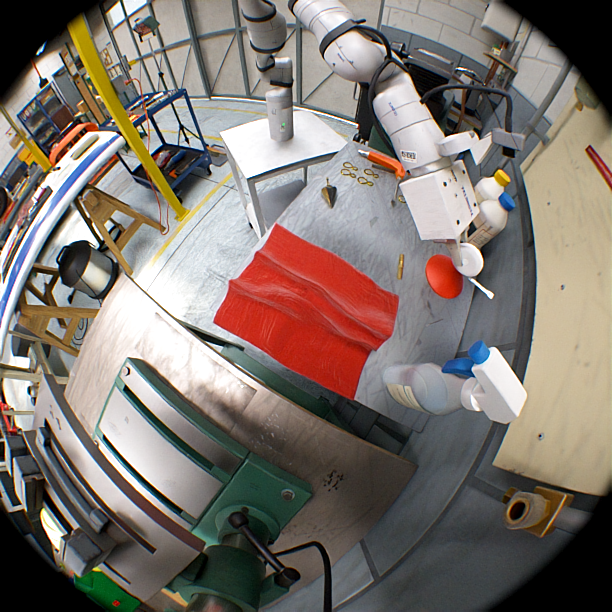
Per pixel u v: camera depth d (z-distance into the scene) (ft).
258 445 0.907
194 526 0.652
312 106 6.024
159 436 0.793
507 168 1.241
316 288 1.244
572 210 0.391
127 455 0.744
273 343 1.183
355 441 0.910
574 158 0.307
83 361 0.991
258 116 6.211
